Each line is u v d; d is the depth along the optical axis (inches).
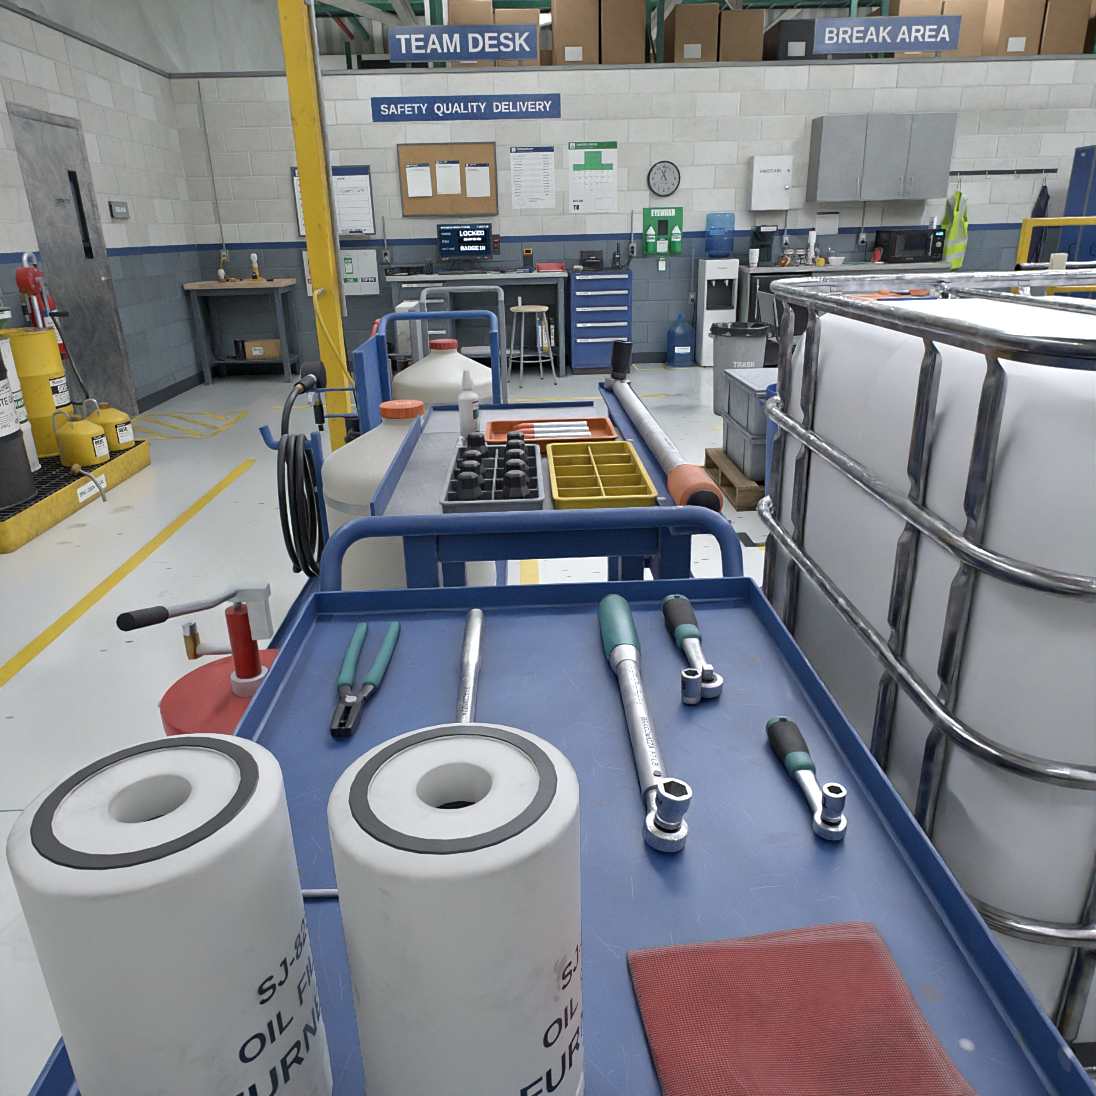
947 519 39.70
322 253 119.86
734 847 25.20
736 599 41.71
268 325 322.79
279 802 14.37
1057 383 34.50
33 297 180.89
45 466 180.45
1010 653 36.08
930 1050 18.62
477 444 57.58
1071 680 34.67
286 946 14.75
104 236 242.73
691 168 308.45
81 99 232.61
